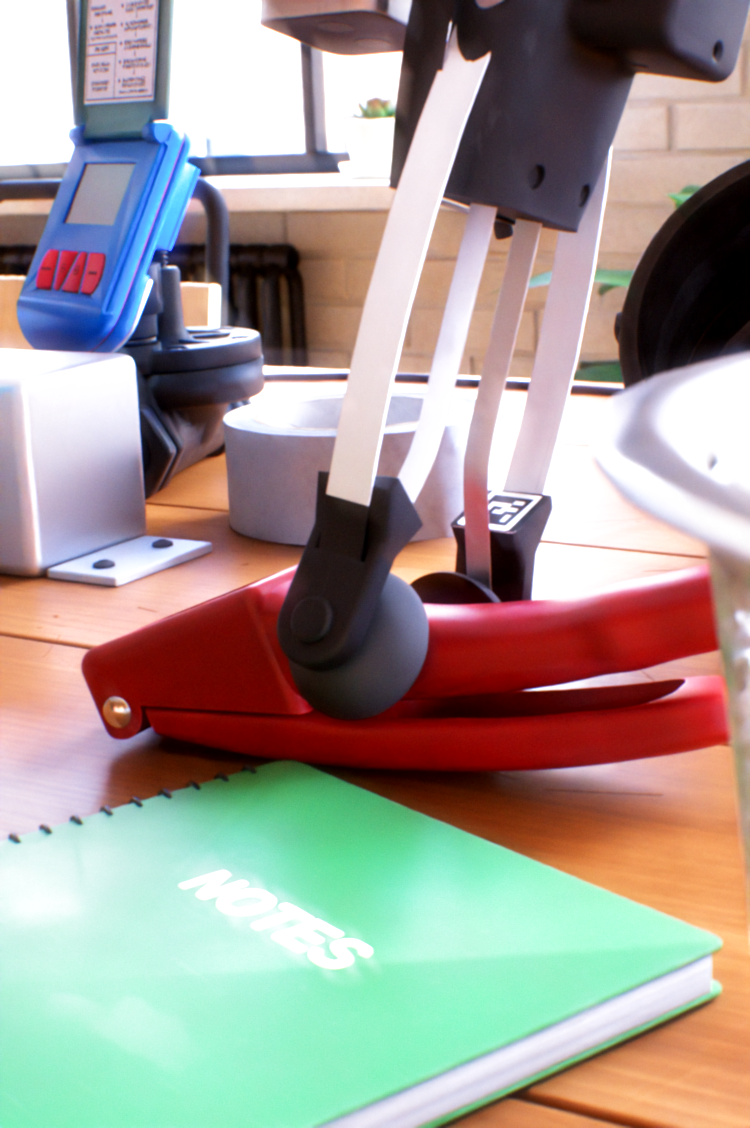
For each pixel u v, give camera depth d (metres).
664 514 0.195
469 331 2.897
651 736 0.461
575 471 0.875
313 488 0.744
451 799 0.477
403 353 2.978
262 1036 0.335
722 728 0.457
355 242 2.971
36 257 0.865
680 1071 0.339
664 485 0.196
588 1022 0.343
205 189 1.698
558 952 0.363
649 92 2.650
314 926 0.379
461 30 0.458
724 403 0.264
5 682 0.591
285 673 0.497
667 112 2.643
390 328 0.456
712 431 0.255
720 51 0.463
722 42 0.462
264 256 2.928
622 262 2.737
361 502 0.461
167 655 0.511
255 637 0.498
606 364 2.618
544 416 0.528
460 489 0.749
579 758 0.470
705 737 0.457
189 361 0.857
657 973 0.352
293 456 0.743
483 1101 0.328
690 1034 0.352
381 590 0.465
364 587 0.461
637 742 0.463
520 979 0.352
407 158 0.459
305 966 0.362
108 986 0.356
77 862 0.416
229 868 0.410
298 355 2.996
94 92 0.851
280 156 3.102
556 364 0.526
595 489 0.834
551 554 0.722
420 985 0.352
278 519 0.754
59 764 0.515
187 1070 0.323
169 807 0.447
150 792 0.491
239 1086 0.317
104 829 0.435
